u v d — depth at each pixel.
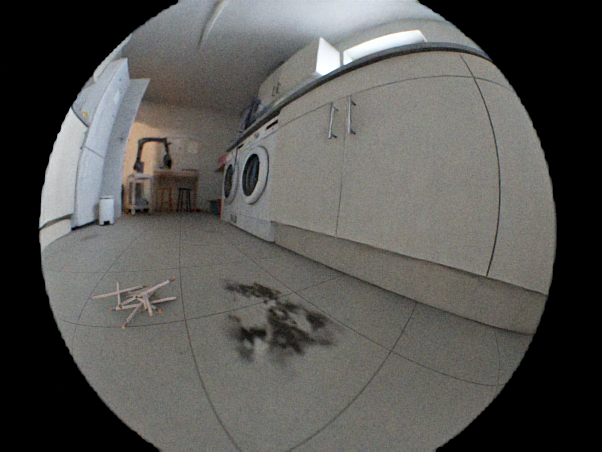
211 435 0.064
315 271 0.627
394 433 0.067
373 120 0.425
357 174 0.497
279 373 0.188
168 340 0.191
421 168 0.338
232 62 1.388
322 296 0.441
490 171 0.188
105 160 0.930
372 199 0.463
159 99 1.786
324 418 0.114
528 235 0.103
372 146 0.443
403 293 0.440
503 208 0.171
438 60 0.181
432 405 0.086
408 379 0.155
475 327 0.217
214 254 0.678
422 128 0.312
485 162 0.194
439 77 0.213
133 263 0.410
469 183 0.241
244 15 0.579
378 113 0.407
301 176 0.710
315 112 0.619
